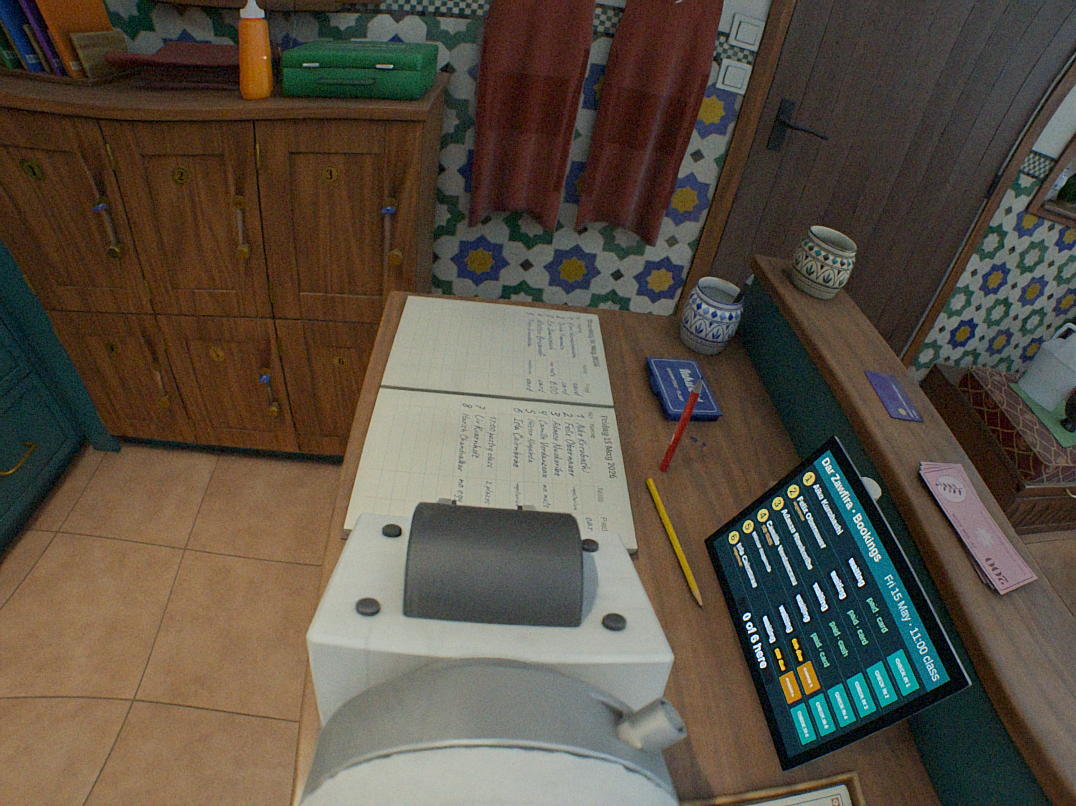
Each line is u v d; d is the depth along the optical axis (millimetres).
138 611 1029
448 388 666
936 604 435
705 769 394
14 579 1000
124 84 855
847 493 439
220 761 855
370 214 990
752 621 469
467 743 77
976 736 360
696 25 1072
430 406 638
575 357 756
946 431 582
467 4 1038
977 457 1696
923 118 1280
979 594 404
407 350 705
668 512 601
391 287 1099
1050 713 323
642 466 646
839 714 364
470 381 682
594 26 1103
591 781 74
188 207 907
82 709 854
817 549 444
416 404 636
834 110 1272
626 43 1096
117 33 856
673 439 612
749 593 484
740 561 507
